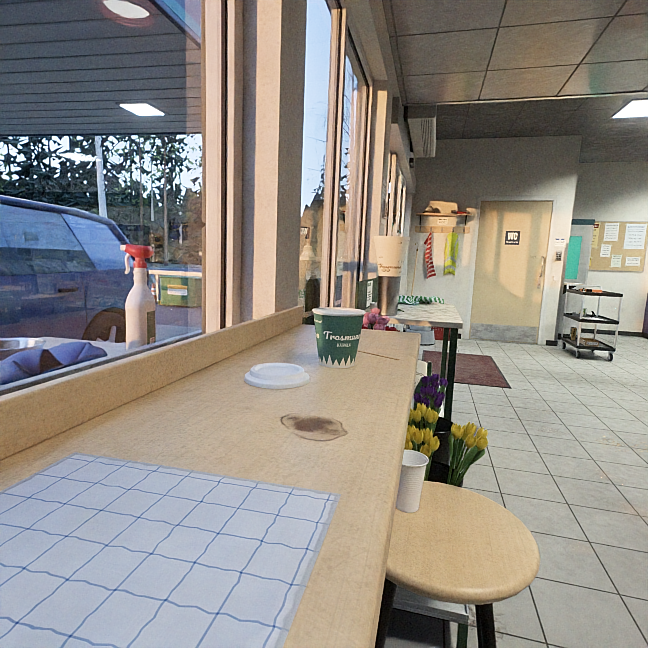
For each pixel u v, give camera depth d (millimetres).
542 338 6573
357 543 277
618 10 2478
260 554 263
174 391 566
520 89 3555
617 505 2178
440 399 1788
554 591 1582
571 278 6497
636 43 2811
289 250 1187
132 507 306
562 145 6223
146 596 229
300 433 446
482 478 2377
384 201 3126
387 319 1833
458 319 2263
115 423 455
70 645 200
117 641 203
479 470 2468
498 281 6633
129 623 212
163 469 360
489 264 6633
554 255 6412
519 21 2590
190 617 216
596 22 2585
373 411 521
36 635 205
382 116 2941
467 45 2880
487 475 2414
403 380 664
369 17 2186
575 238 6422
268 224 1082
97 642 202
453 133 6253
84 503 309
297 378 613
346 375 679
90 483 335
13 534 275
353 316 703
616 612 1505
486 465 2534
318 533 284
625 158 7361
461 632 1262
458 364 5041
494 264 6617
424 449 1318
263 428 456
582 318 5876
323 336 716
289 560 258
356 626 216
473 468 2489
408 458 876
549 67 3160
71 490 325
